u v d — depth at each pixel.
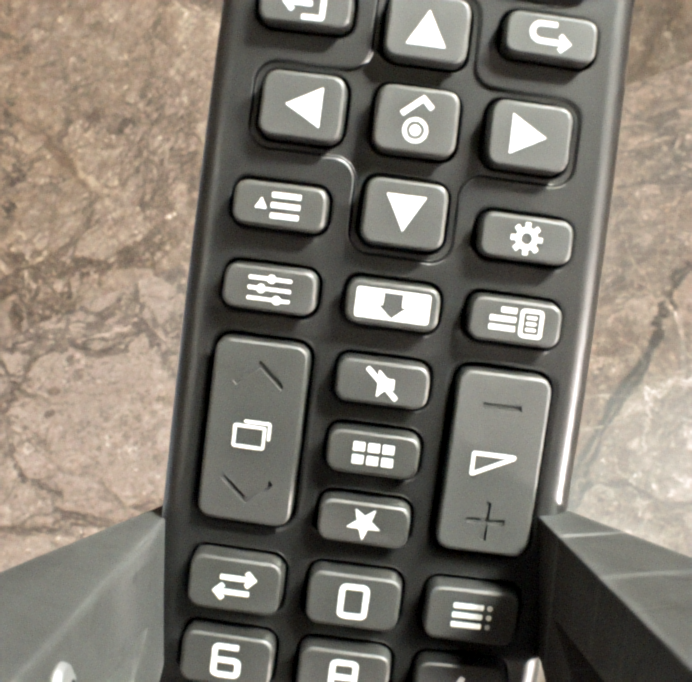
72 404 0.541
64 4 0.470
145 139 0.535
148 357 0.557
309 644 0.133
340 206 0.131
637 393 0.527
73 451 0.524
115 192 0.546
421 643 0.135
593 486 0.497
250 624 0.135
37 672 0.092
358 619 0.132
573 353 0.131
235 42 0.129
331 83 0.127
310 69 0.130
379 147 0.127
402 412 0.132
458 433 0.130
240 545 0.134
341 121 0.127
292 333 0.132
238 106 0.130
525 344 0.129
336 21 0.126
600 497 0.493
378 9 0.129
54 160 0.518
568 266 0.130
